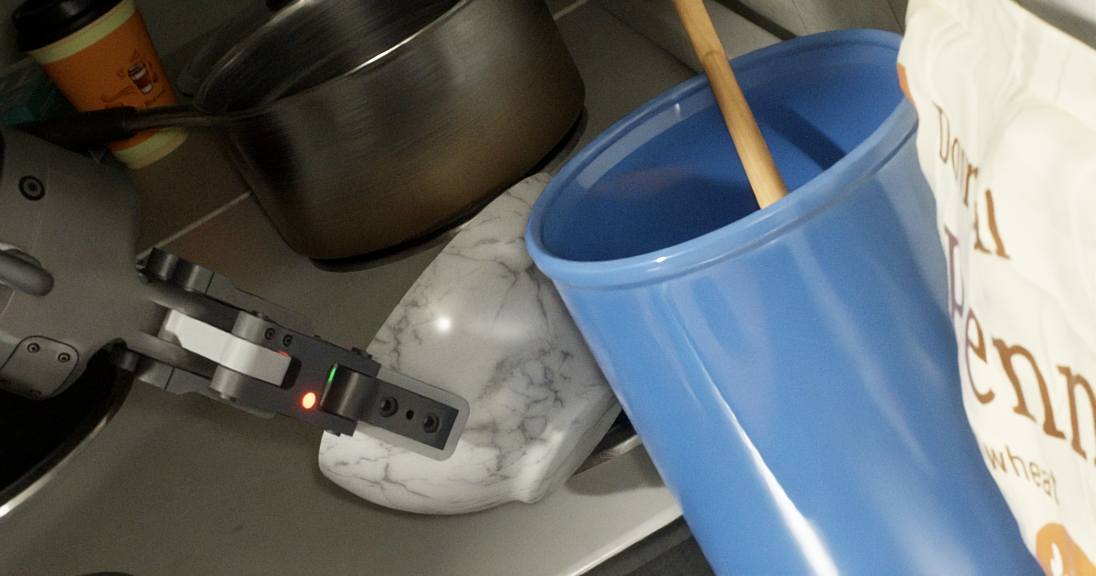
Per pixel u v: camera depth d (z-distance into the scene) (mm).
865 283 694
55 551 1119
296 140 1197
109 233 744
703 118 795
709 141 798
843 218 687
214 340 742
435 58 1182
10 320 734
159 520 1094
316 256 1248
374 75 1175
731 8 1269
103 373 1264
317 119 1187
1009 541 730
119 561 1076
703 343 701
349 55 1348
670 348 708
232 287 776
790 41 781
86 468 1187
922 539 722
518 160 1213
